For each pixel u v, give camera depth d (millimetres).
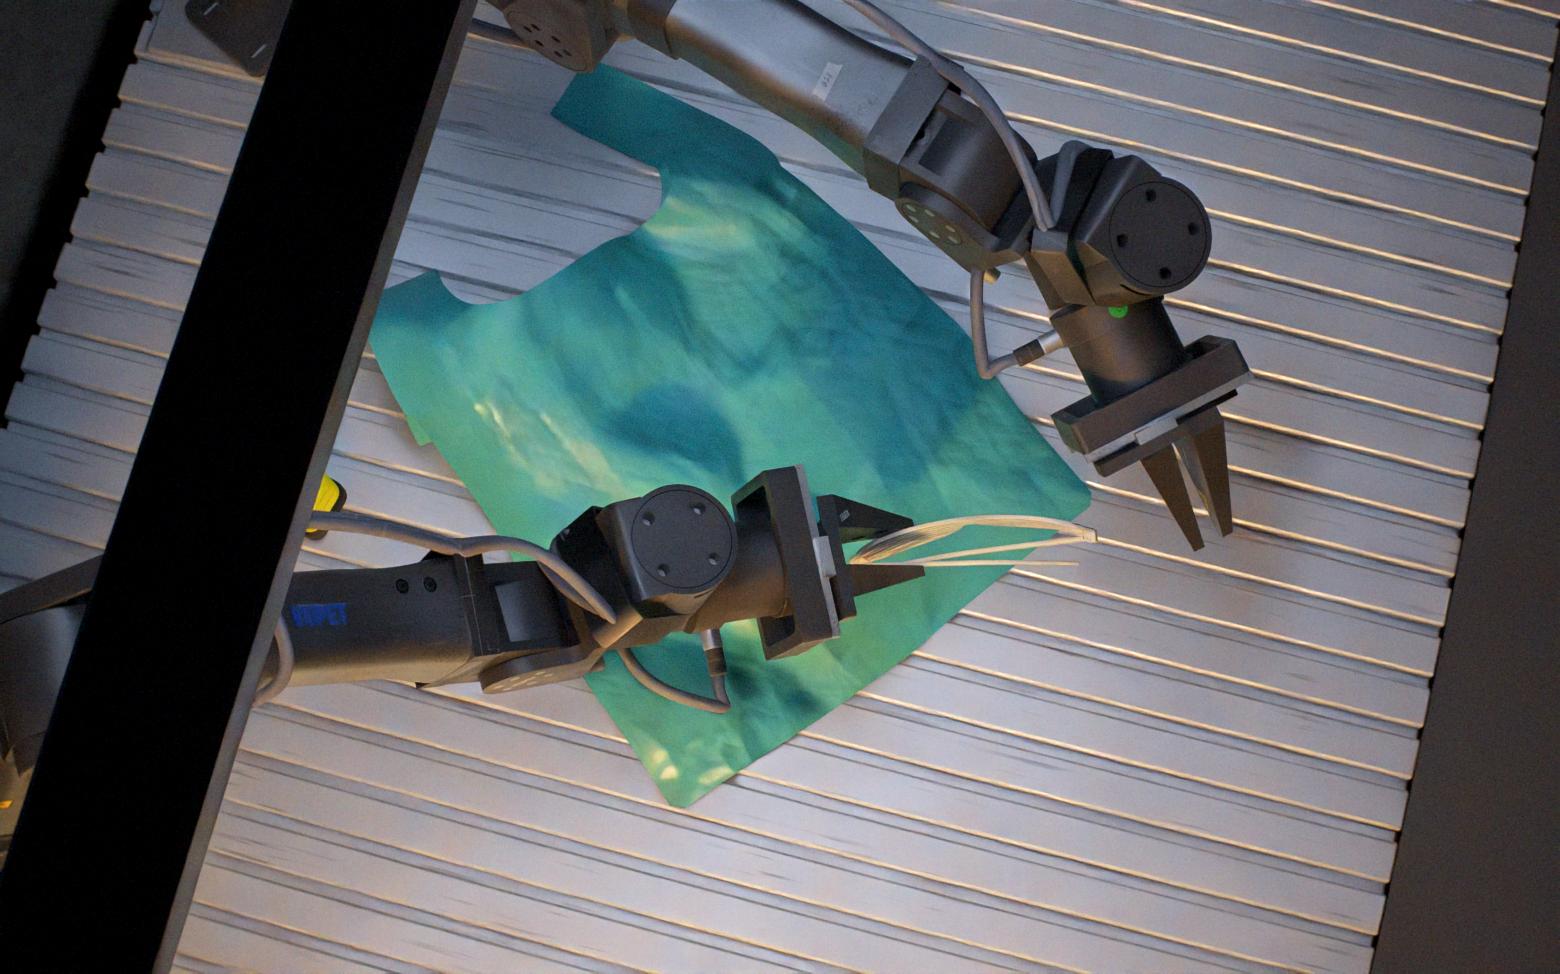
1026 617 1499
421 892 1467
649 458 1484
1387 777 1481
